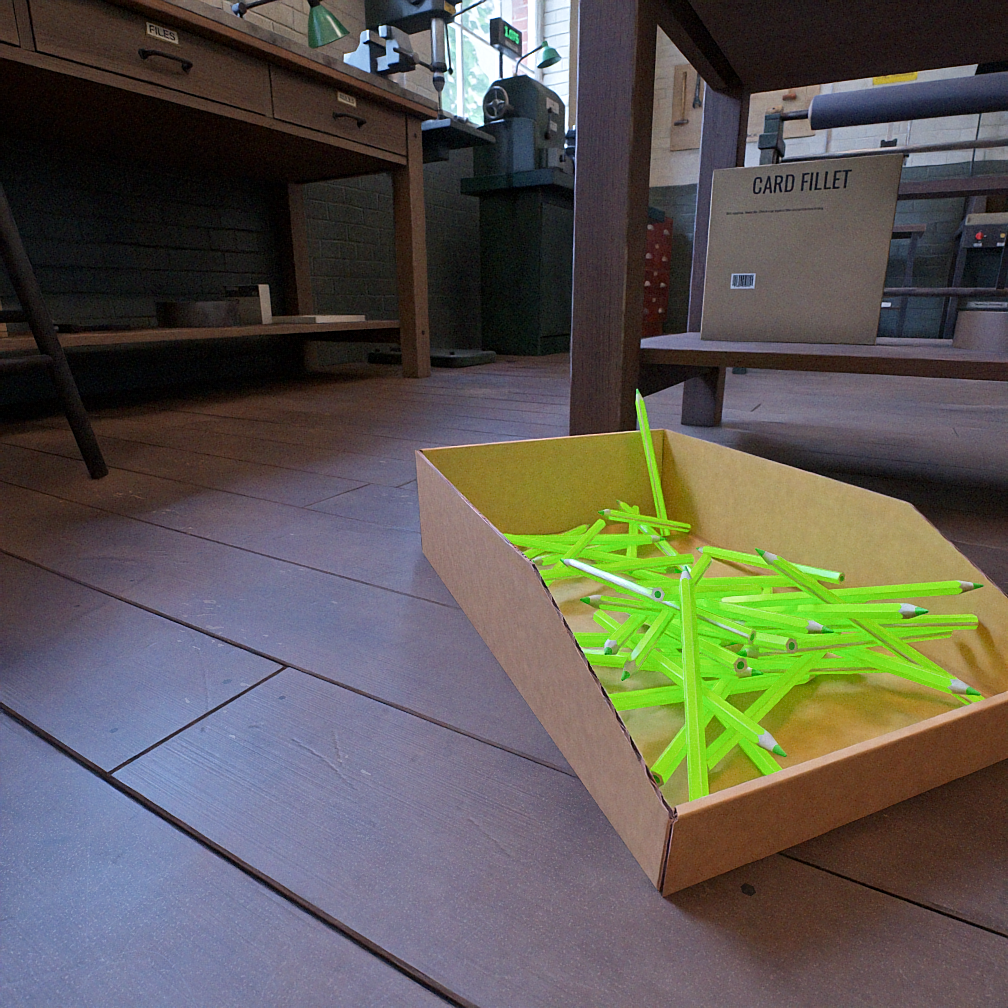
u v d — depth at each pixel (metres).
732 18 0.895
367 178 2.817
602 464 0.739
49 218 1.775
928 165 4.362
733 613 0.443
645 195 0.810
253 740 0.393
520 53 3.049
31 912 0.278
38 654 0.489
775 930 0.271
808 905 0.282
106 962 0.257
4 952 0.260
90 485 0.952
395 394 1.884
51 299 1.812
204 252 2.201
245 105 1.529
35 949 0.262
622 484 0.756
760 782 0.291
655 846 0.287
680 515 0.749
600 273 0.807
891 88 2.088
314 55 1.624
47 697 0.435
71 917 0.276
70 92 1.298
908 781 0.336
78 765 0.370
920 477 0.979
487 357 2.790
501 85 2.919
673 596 0.418
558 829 0.326
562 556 0.620
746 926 0.273
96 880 0.295
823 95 2.193
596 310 0.822
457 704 0.429
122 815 0.333
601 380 0.844
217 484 0.954
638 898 0.287
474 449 0.677
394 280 3.071
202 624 0.537
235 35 1.430
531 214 3.002
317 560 0.670
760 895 0.288
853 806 0.323
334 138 1.787
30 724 0.408
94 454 0.965
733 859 0.298
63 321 1.848
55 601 0.578
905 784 0.336
